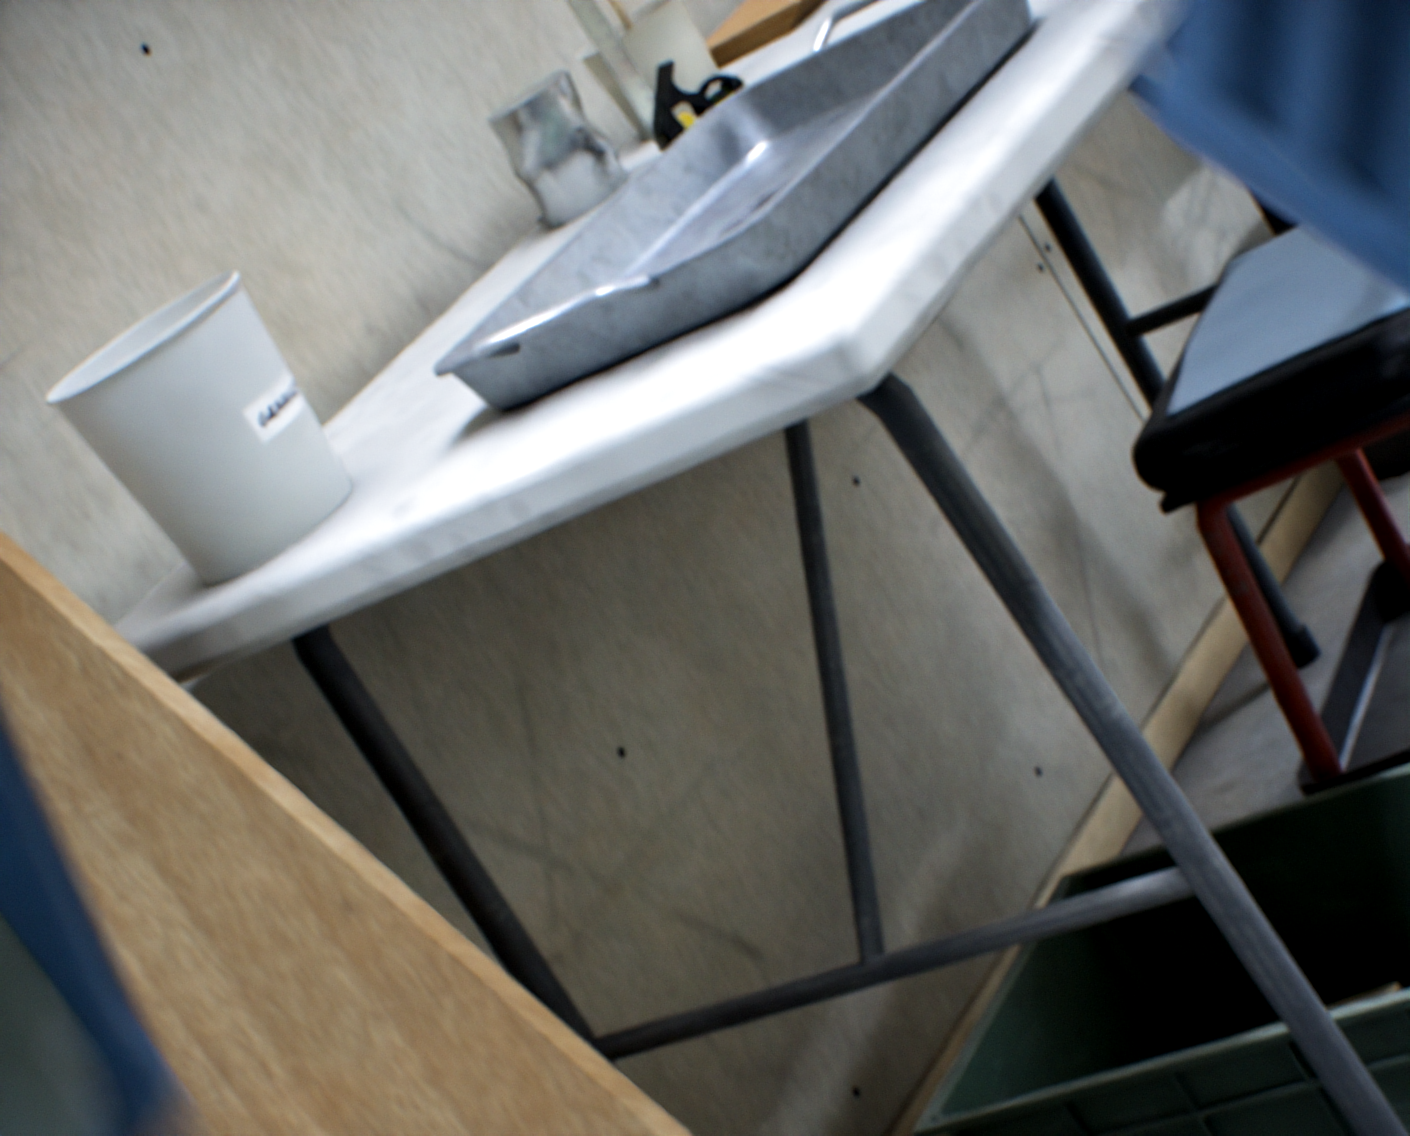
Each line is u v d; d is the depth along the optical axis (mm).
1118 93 1948
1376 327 2330
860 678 2706
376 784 2283
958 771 2770
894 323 1718
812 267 1821
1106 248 3149
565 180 2392
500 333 1853
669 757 2511
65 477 2151
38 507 2128
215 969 2065
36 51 2225
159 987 2097
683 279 1823
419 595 2360
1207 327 2545
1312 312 2436
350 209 2409
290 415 1979
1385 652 2731
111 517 2171
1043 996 2408
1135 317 2928
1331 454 2385
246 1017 2077
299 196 2374
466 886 2165
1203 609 3112
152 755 1981
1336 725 2617
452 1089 2033
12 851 77
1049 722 2884
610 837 2441
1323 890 2394
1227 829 2399
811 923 2583
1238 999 2478
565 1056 1974
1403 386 2326
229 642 1987
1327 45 106
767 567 2654
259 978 2052
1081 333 3079
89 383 1935
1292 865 2393
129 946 2087
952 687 2794
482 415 1989
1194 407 2407
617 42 2307
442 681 2355
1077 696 1872
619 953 2417
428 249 2458
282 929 2018
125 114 2270
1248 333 2477
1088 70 1922
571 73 2632
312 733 2252
